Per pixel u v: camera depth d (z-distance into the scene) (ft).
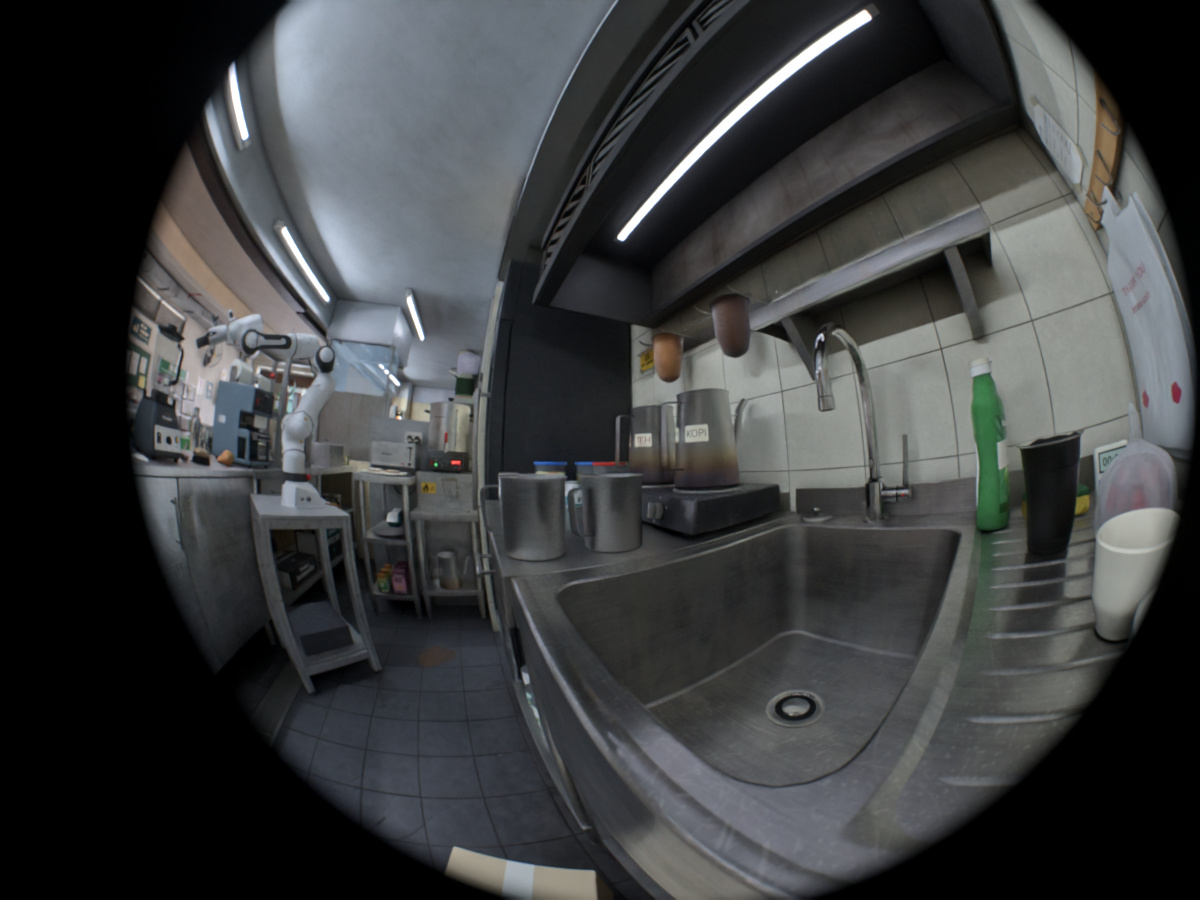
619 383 4.551
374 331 7.124
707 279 3.033
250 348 1.495
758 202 2.709
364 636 1.977
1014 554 0.517
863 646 1.161
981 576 0.524
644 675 1.056
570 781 0.753
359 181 3.127
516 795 0.875
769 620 1.548
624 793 0.193
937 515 1.233
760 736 0.708
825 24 0.992
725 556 1.499
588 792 0.378
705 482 2.051
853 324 1.960
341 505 5.391
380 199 3.751
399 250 5.332
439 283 7.027
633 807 0.168
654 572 1.259
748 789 0.164
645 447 2.750
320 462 4.348
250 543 1.239
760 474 2.552
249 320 1.520
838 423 2.007
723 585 1.440
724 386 3.050
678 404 2.360
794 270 2.427
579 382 4.201
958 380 1.307
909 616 1.021
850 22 0.878
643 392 4.383
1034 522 0.463
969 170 1.072
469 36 1.665
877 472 1.530
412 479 4.711
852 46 1.106
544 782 1.153
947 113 1.024
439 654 2.935
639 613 1.157
